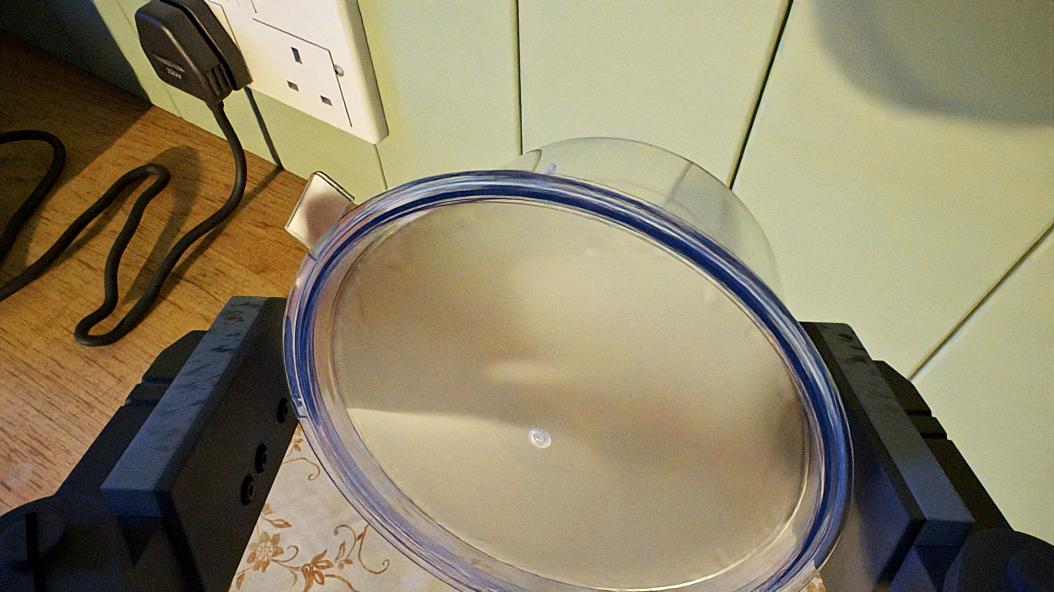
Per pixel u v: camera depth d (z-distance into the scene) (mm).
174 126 475
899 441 78
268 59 344
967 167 203
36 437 345
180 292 395
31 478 333
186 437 73
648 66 237
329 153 402
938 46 183
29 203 426
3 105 487
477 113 304
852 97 206
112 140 467
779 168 239
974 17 174
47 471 335
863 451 79
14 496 328
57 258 402
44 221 426
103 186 443
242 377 83
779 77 214
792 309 287
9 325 382
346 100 334
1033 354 239
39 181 445
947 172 207
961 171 205
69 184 444
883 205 227
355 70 313
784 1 197
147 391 84
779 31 205
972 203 210
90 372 366
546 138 292
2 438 344
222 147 463
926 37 183
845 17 190
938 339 257
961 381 266
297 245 414
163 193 439
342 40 302
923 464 75
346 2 287
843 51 197
